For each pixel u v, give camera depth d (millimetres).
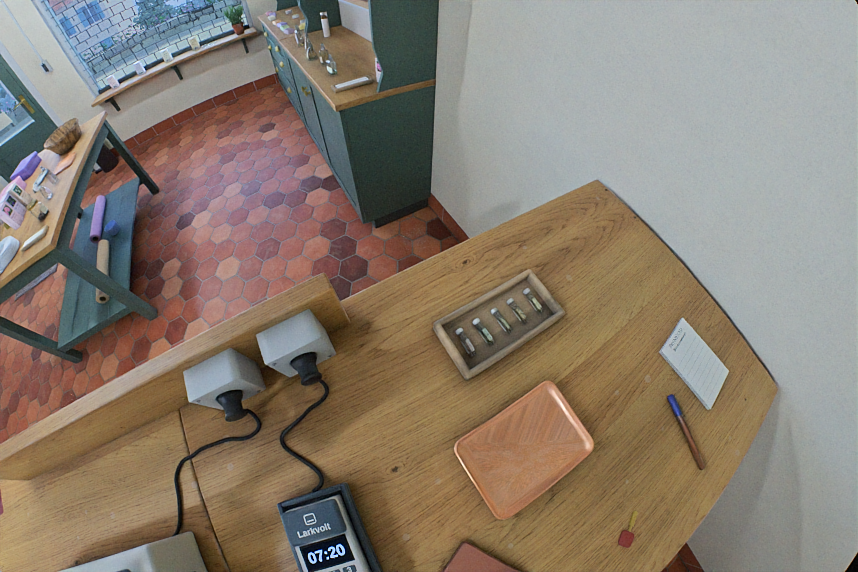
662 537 292
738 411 375
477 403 414
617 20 440
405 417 405
